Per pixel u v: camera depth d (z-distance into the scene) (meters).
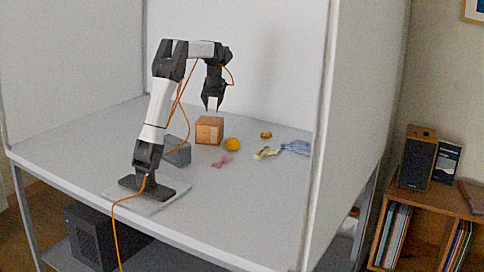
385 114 1.498
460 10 1.671
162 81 1.212
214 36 1.929
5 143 1.471
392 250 1.813
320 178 0.834
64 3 1.595
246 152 1.602
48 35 1.568
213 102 2.054
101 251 1.633
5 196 2.431
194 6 1.927
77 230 1.659
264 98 1.909
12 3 1.349
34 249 1.681
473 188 1.799
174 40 1.251
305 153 1.597
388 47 1.270
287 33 1.751
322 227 0.962
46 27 1.546
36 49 1.530
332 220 1.048
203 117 1.680
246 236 1.094
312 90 1.783
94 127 1.757
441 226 1.992
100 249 1.625
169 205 1.213
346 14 0.752
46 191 2.724
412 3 1.778
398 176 1.768
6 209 2.441
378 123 1.382
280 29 1.760
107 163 1.439
